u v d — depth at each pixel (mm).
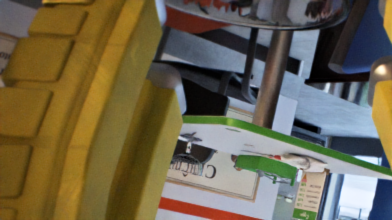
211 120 1583
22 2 2860
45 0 120
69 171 102
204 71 2509
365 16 610
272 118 1934
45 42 114
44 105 107
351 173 2008
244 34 3594
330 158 1736
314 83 2397
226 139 1829
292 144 1641
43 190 100
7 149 103
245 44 3668
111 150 114
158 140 142
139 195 135
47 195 100
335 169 1995
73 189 101
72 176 102
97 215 108
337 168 1953
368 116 5189
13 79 111
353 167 1828
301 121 6176
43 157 103
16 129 105
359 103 2568
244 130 1555
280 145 1693
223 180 3618
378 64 150
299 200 2065
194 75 2551
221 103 2420
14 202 99
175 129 153
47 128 105
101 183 110
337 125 5951
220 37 3567
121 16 119
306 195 2047
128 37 116
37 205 98
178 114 154
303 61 3897
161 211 3415
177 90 151
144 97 146
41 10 118
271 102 1924
